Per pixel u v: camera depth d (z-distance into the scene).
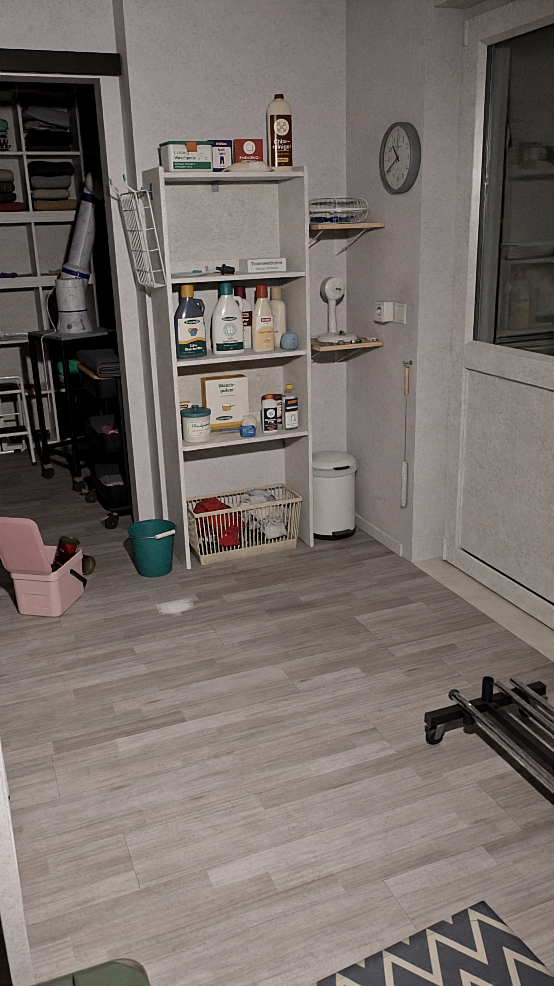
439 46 2.846
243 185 3.340
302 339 3.388
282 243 3.438
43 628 2.990
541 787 2.081
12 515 4.184
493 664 2.657
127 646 2.843
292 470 3.713
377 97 3.172
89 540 3.817
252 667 2.684
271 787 2.112
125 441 3.842
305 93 3.336
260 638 2.870
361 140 3.337
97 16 3.134
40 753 2.278
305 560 3.517
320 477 3.641
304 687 2.560
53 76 3.137
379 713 2.413
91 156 5.188
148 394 3.561
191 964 1.614
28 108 4.902
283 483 3.825
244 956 1.628
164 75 3.114
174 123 3.178
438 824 1.965
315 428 3.804
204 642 2.854
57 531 3.943
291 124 3.142
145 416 3.668
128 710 2.467
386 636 2.856
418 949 1.627
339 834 1.943
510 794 2.059
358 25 3.227
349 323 3.677
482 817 1.984
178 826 1.985
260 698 2.508
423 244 3.046
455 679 2.578
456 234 3.069
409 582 3.273
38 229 5.404
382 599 3.135
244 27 3.173
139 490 3.760
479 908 1.719
